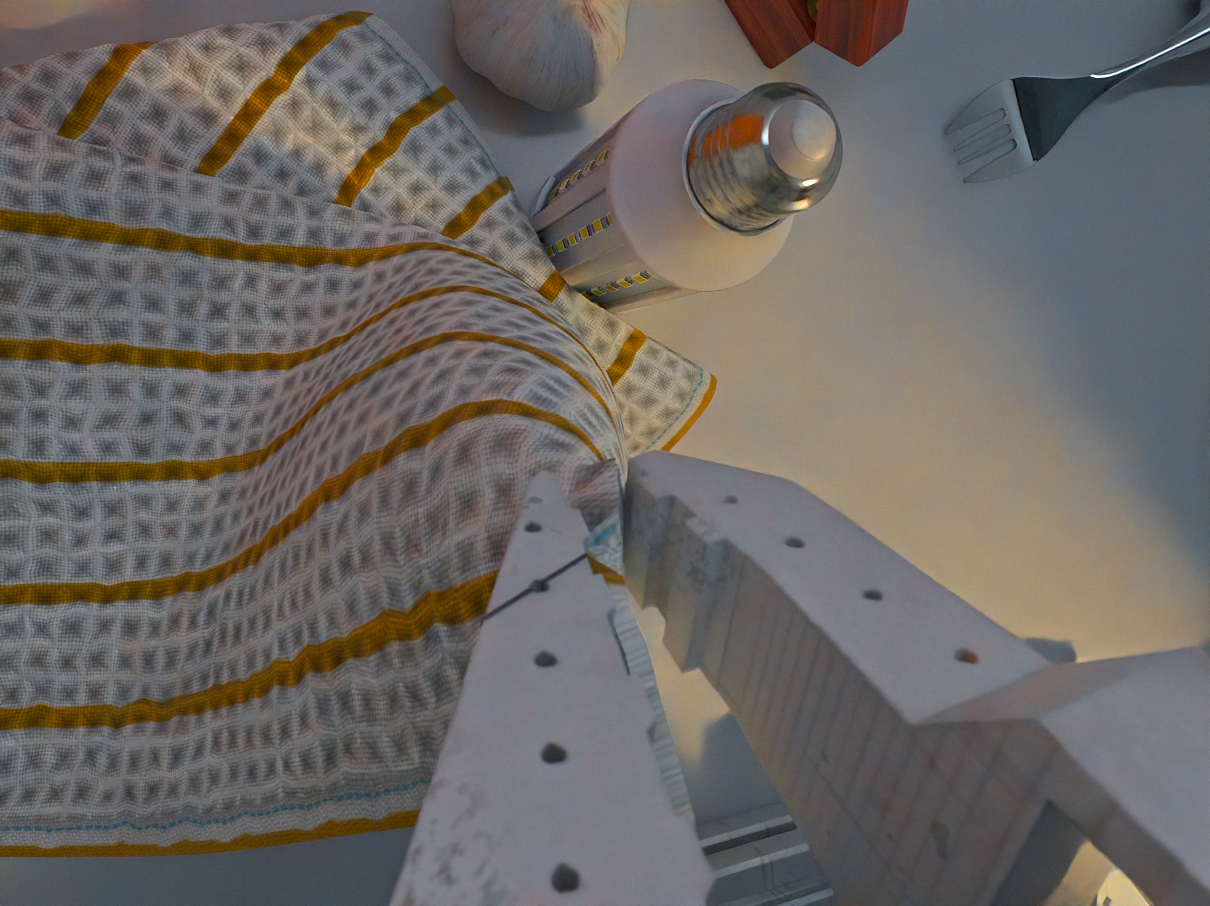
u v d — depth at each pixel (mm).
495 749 64
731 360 304
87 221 218
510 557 85
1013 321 344
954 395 337
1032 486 353
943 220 330
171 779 196
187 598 215
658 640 301
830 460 320
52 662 218
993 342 341
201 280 234
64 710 215
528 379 144
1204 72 369
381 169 249
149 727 205
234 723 184
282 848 263
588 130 281
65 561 222
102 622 220
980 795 61
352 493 157
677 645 98
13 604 219
